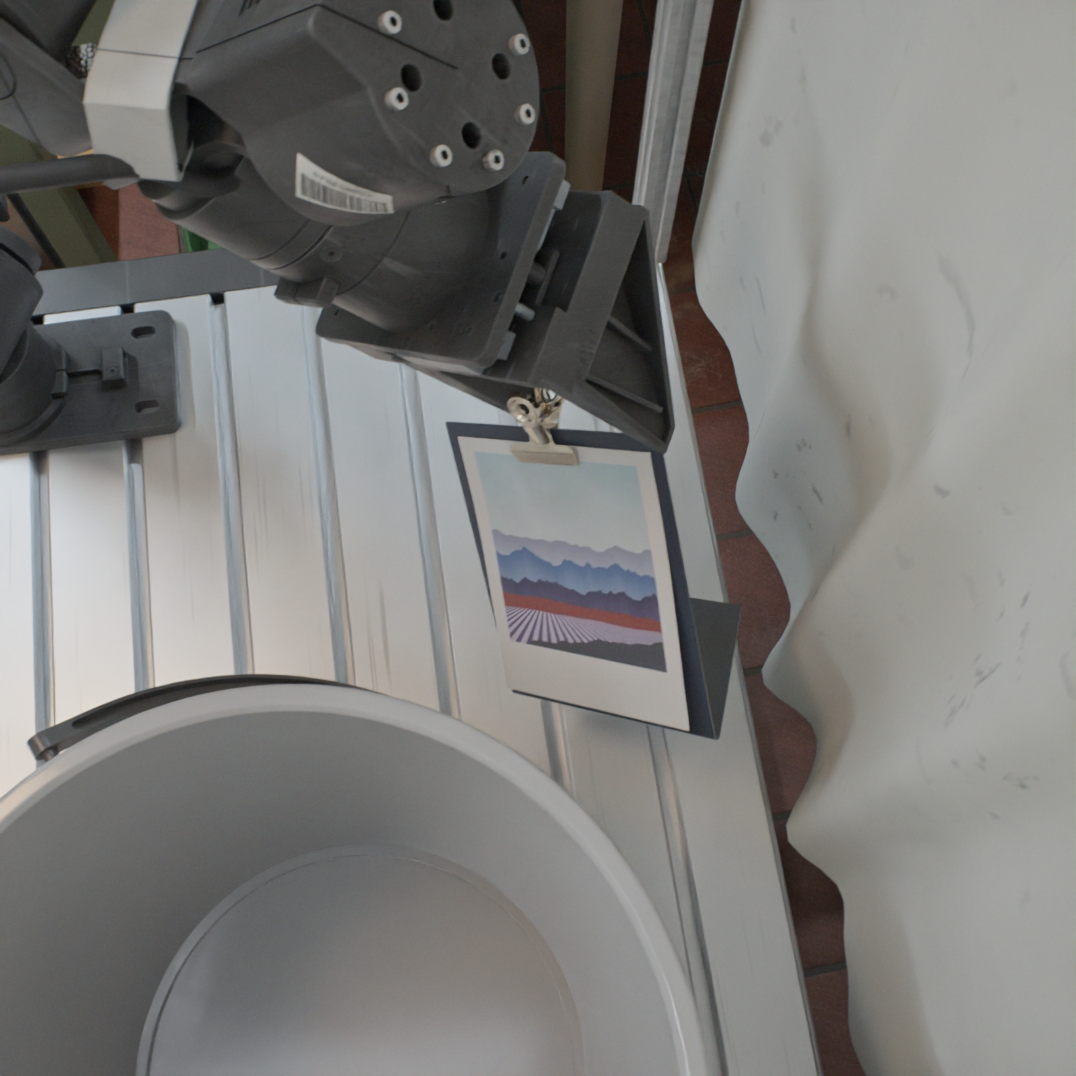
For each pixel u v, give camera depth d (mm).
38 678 712
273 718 465
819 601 571
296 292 434
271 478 746
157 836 542
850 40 484
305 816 603
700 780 689
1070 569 354
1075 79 327
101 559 731
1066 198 339
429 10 333
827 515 616
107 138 357
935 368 451
